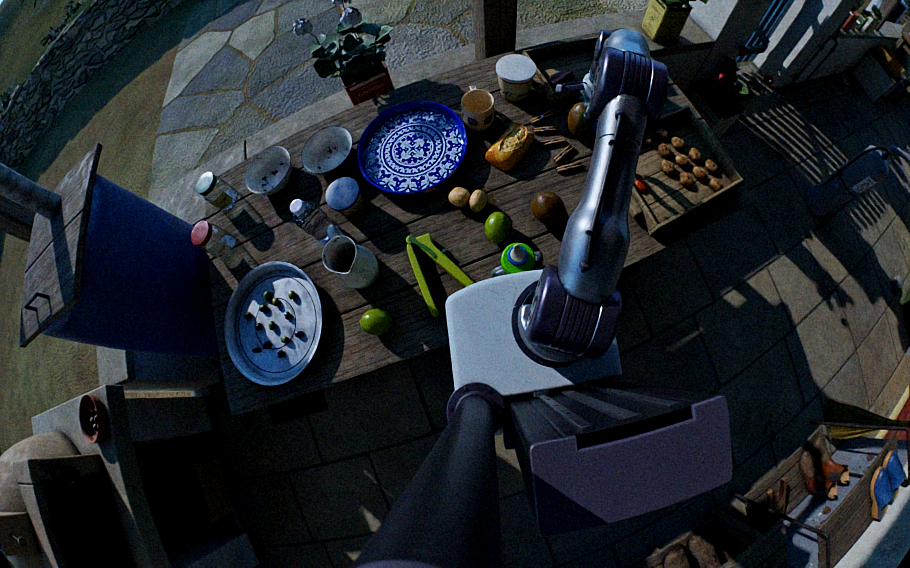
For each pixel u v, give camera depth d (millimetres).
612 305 358
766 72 1724
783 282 1351
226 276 830
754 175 1547
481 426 268
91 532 497
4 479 338
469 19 2113
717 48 1170
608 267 342
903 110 1540
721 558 925
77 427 755
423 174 834
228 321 764
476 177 830
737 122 1662
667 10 965
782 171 1536
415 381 1451
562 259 373
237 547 1142
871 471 519
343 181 781
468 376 500
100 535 524
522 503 1238
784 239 1415
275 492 1335
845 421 933
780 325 1291
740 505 1058
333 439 1399
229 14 2704
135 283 625
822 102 1660
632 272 1481
